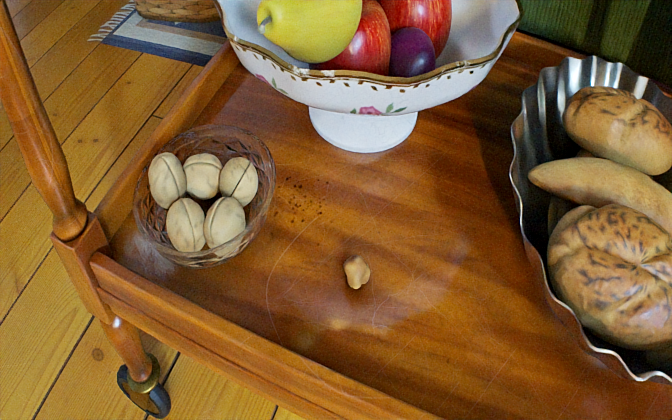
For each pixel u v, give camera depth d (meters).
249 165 0.363
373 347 0.322
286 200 0.399
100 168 0.772
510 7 0.366
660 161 0.332
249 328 0.332
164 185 0.349
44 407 0.531
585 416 0.285
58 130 0.839
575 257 0.271
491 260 0.360
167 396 0.499
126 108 0.864
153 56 0.964
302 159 0.427
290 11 0.274
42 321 0.601
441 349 0.319
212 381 0.556
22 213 0.719
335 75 0.296
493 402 0.296
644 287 0.252
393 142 0.431
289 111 0.466
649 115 0.332
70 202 0.314
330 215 0.389
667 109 0.371
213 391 0.549
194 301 0.345
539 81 0.378
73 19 1.099
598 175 0.303
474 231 0.377
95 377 0.557
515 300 0.339
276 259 0.365
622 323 0.256
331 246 0.371
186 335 0.326
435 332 0.327
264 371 0.304
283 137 0.444
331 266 0.360
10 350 0.574
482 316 0.333
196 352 0.331
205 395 0.546
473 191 0.401
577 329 0.251
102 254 0.340
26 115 0.260
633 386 0.294
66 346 0.580
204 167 0.370
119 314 0.367
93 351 0.577
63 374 0.557
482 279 0.350
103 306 0.366
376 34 0.349
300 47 0.299
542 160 0.389
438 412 0.294
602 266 0.261
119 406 0.536
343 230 0.380
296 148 0.435
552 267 0.288
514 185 0.306
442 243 0.370
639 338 0.255
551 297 0.259
